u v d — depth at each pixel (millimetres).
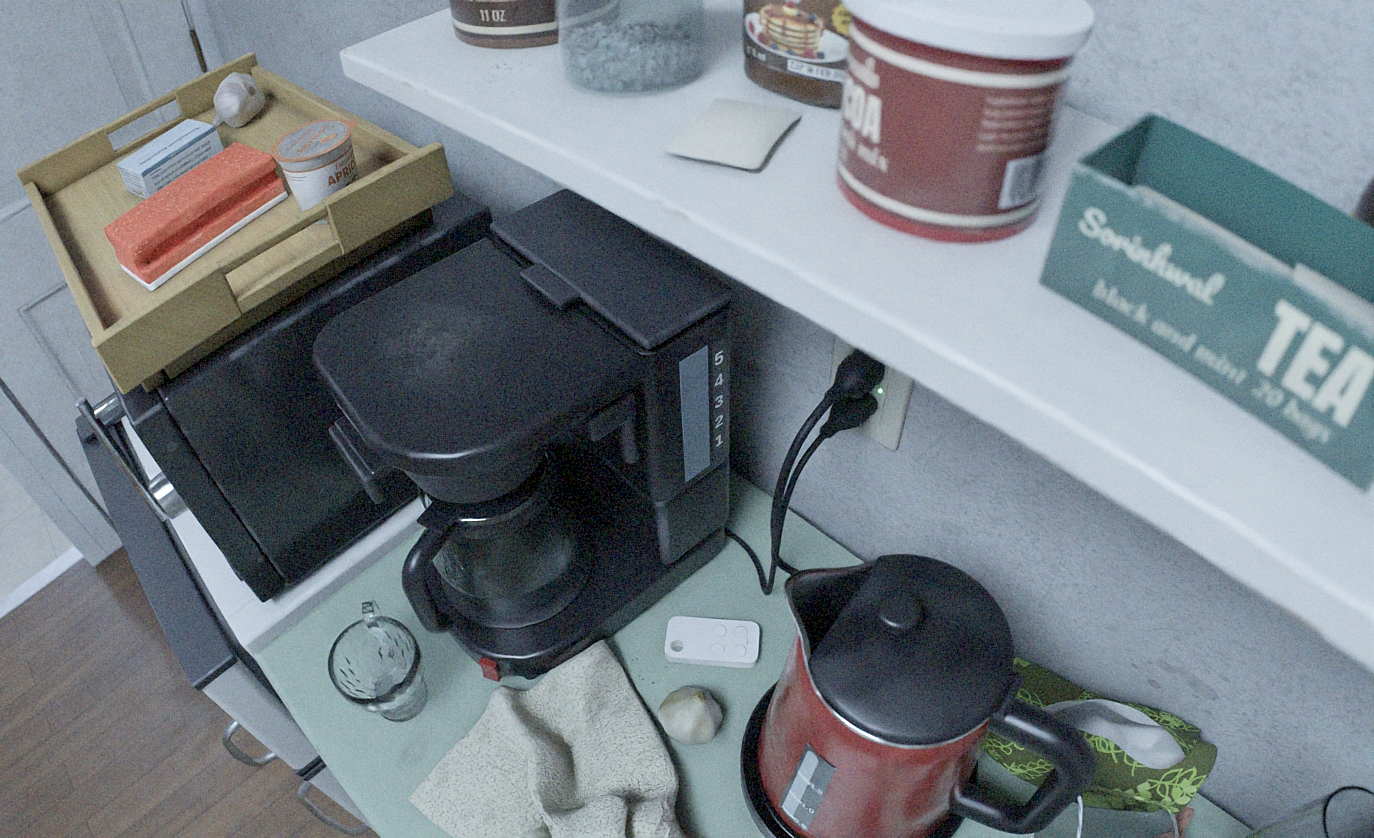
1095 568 547
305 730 605
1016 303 265
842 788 450
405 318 519
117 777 1346
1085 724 528
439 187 628
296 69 1115
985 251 286
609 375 481
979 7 237
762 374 709
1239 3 284
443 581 657
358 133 686
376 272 617
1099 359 247
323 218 604
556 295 519
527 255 553
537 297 531
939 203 276
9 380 1360
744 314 679
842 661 421
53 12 1112
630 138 343
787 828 536
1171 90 333
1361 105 269
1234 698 505
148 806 1313
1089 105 370
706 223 298
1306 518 201
